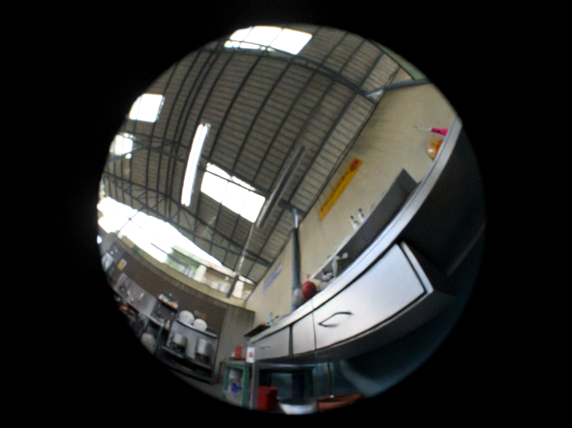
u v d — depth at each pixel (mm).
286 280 2640
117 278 1672
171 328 1949
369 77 2302
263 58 2427
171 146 3833
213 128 3609
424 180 256
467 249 401
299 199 4175
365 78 2280
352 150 2292
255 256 5166
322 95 2765
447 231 334
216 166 4126
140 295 1941
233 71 2684
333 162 3583
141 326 1438
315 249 2177
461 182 238
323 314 418
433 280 221
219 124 3527
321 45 2034
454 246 382
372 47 1696
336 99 2846
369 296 305
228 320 2963
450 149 181
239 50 2254
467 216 301
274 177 4016
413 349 427
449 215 300
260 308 3284
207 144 3869
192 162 1640
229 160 3986
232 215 4825
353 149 2269
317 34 1805
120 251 2154
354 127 3076
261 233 4906
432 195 269
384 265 308
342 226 1791
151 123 3027
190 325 2223
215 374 1652
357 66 2214
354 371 649
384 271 300
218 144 3818
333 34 1711
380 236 345
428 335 403
